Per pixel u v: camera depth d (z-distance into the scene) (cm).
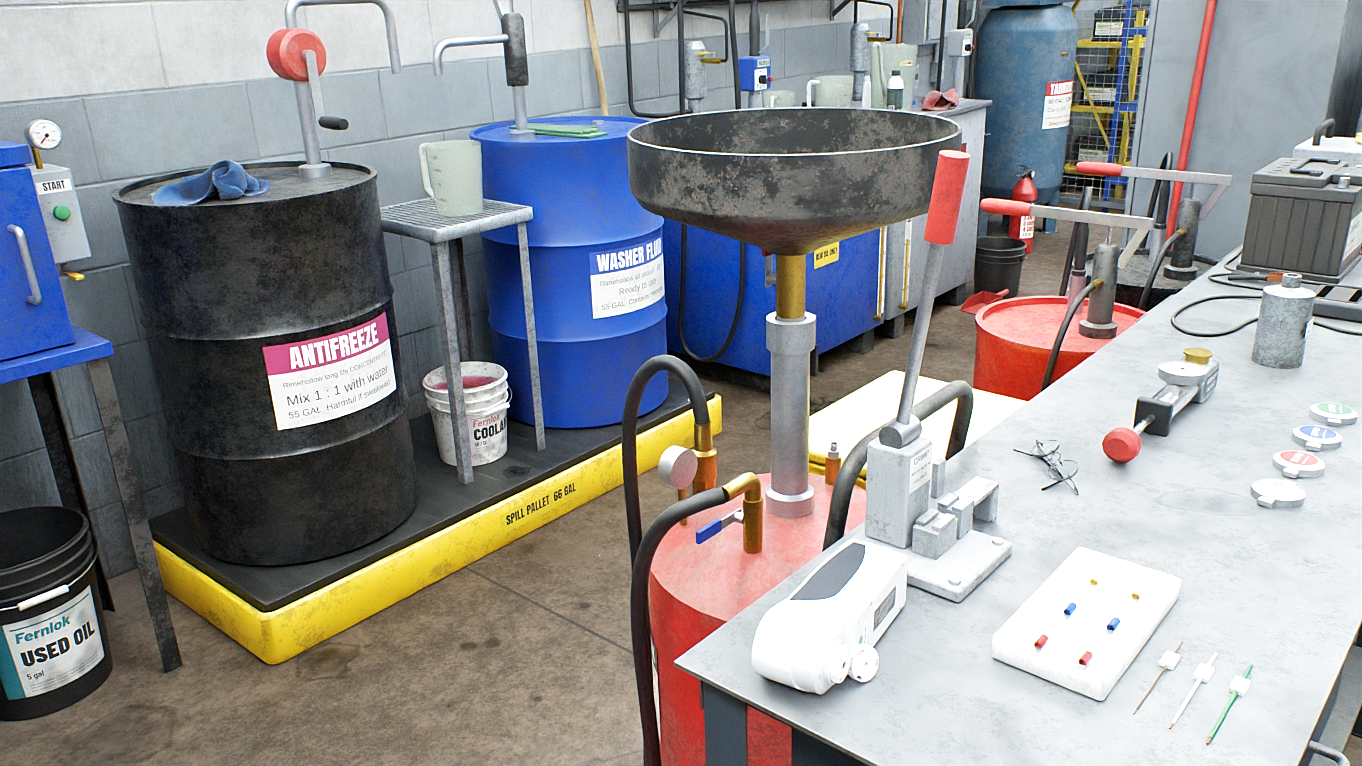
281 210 225.6
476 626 253.7
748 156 109.1
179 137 268.5
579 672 235.8
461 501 282.2
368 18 301.3
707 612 133.1
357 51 300.8
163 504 286.0
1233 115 278.3
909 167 112.0
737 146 145.9
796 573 107.8
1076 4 554.4
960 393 133.7
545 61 353.9
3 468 254.1
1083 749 82.8
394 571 261.2
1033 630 97.0
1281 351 156.3
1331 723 184.6
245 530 249.0
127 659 245.9
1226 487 122.7
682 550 141.7
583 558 281.7
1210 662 91.9
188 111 268.8
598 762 208.8
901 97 408.2
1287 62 267.0
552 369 316.8
